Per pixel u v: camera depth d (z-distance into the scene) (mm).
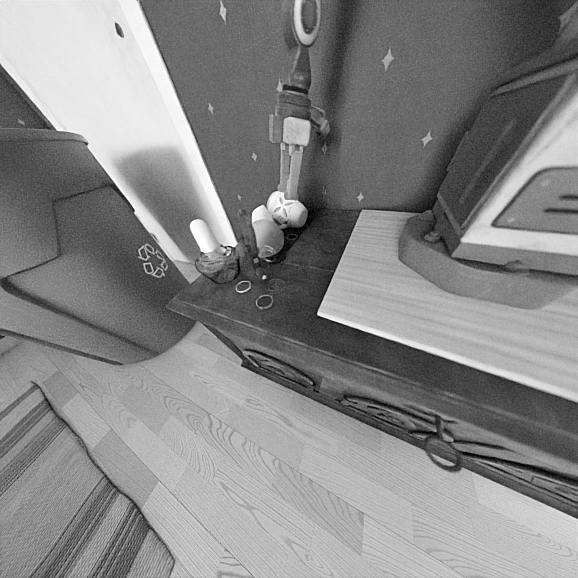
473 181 157
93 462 484
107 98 559
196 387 621
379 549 336
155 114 540
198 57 393
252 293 265
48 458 495
